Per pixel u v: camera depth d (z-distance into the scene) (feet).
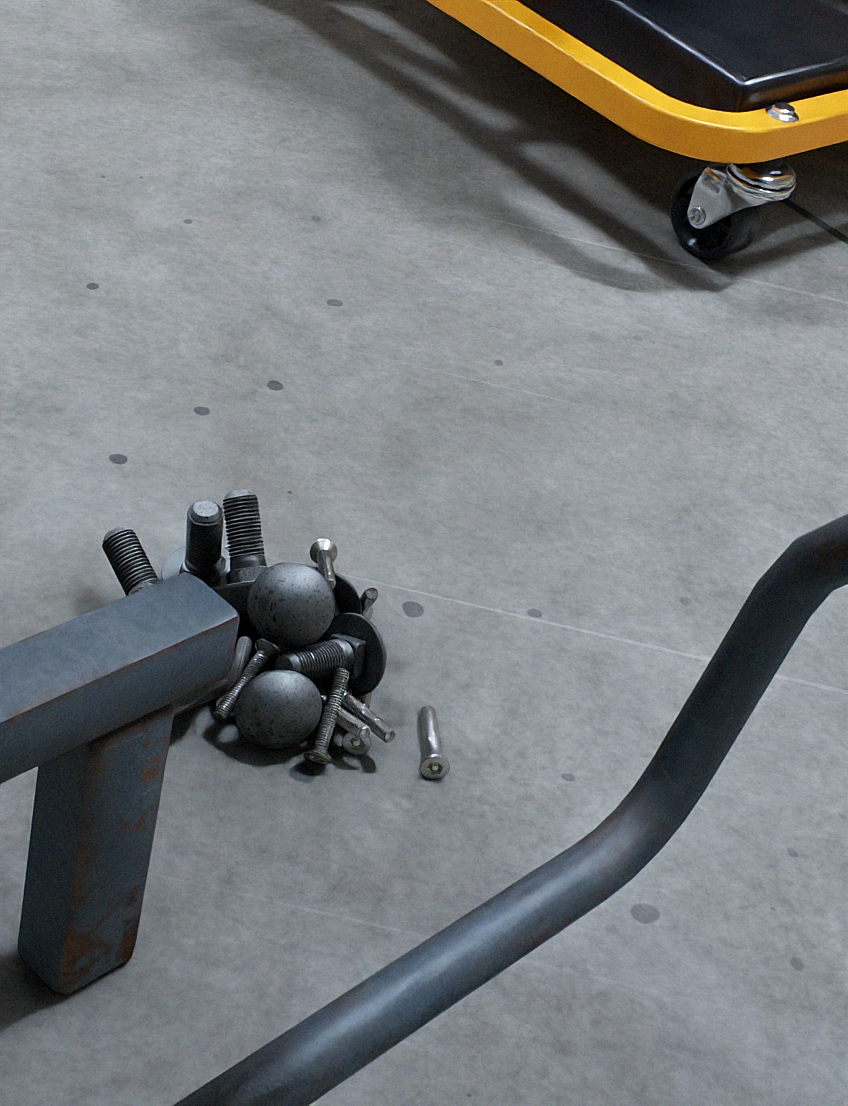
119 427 2.804
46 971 1.998
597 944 2.203
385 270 3.311
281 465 2.809
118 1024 1.993
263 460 2.810
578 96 3.416
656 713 2.538
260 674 2.307
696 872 2.324
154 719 1.834
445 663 2.534
